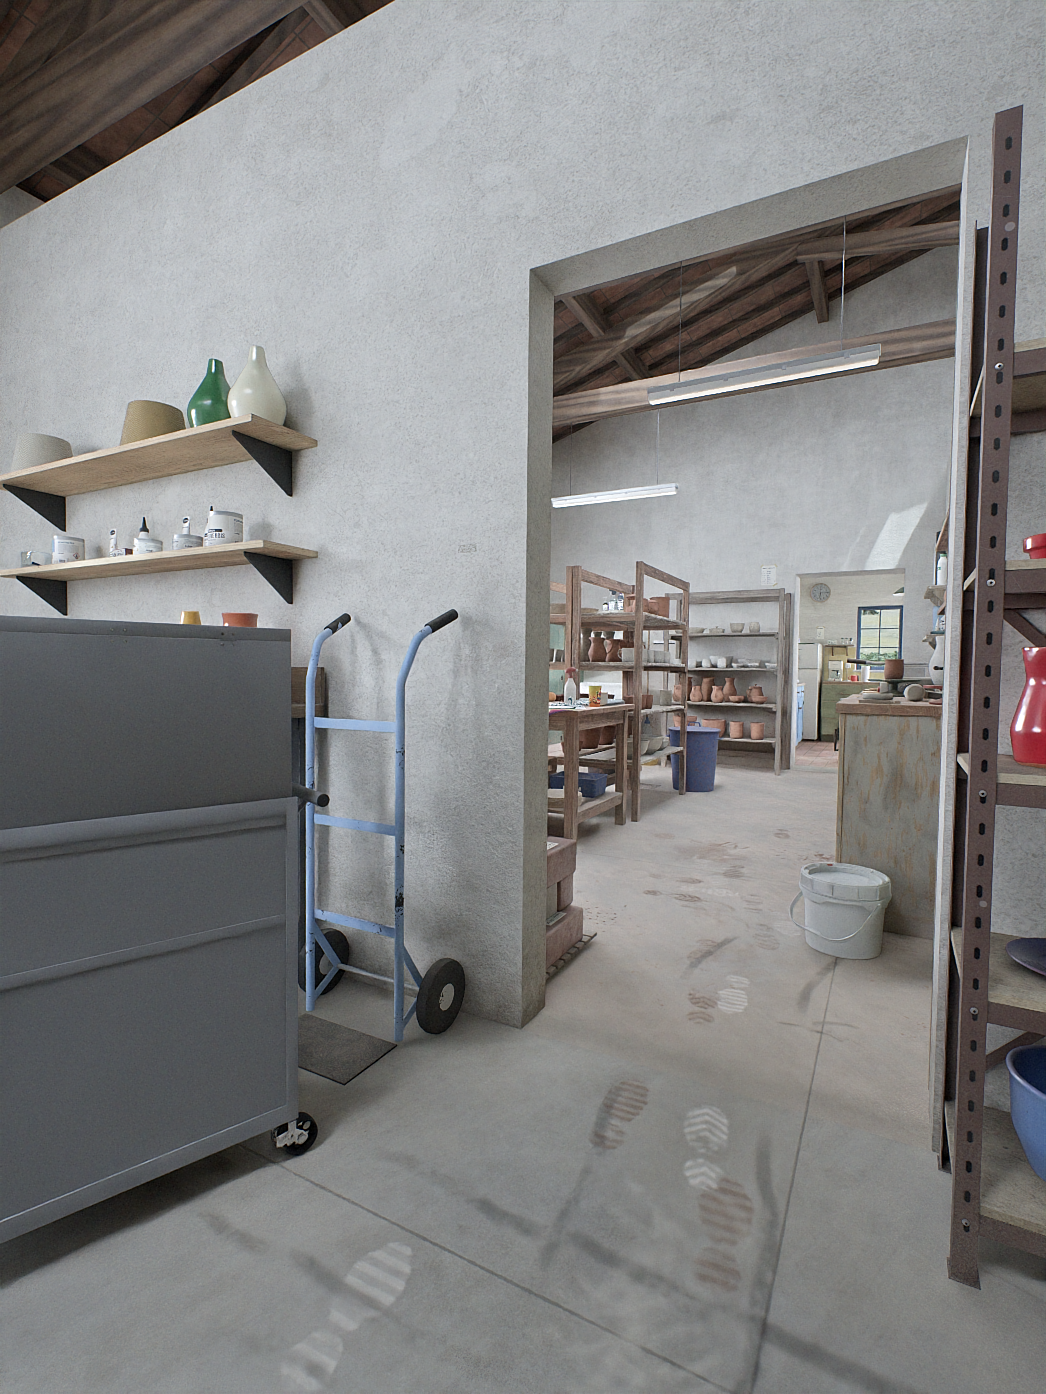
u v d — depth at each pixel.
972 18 1.346
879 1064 1.759
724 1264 1.160
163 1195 1.297
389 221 2.042
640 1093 1.627
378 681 2.118
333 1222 1.239
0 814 1.070
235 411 2.098
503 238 1.860
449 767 2.001
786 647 7.039
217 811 1.275
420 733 2.047
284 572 2.248
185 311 2.497
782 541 7.086
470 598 1.947
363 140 2.080
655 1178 1.355
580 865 3.527
